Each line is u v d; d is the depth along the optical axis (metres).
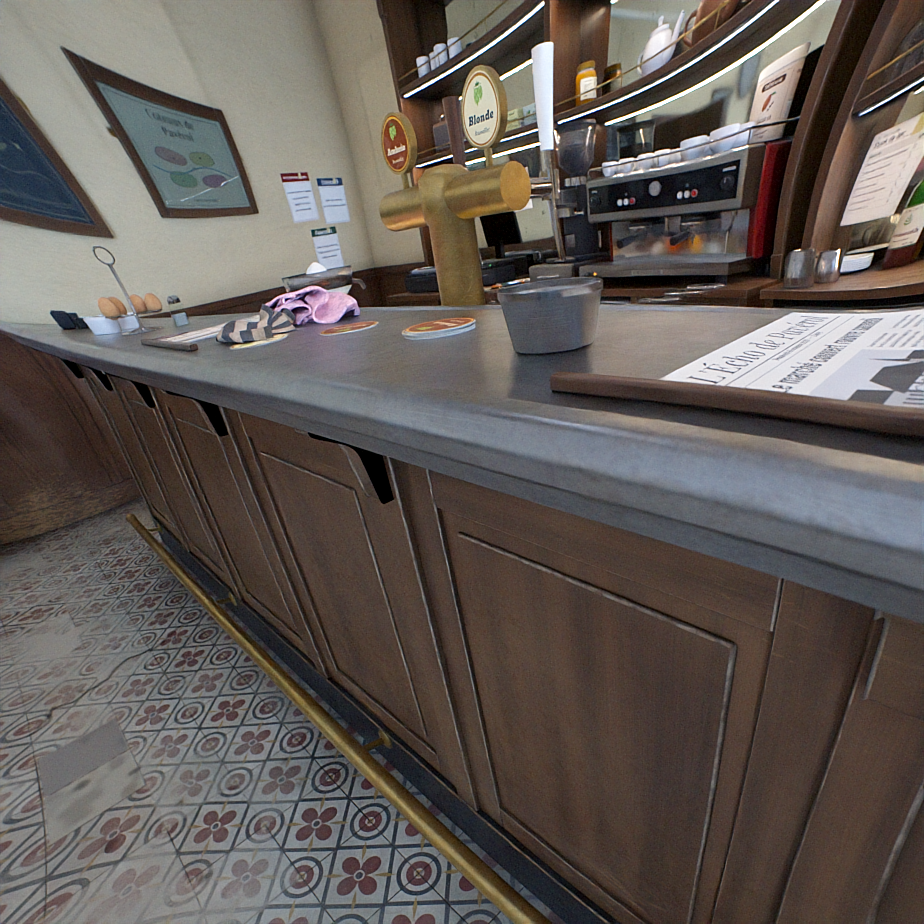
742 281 2.134
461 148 0.985
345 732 1.314
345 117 3.763
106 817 1.435
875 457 0.227
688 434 0.273
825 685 0.423
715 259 2.142
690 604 0.498
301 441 0.944
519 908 0.914
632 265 2.238
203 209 3.341
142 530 2.530
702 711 0.542
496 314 0.776
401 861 1.242
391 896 1.172
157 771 1.548
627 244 2.240
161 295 3.341
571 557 0.575
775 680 0.457
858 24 1.864
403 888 1.185
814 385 0.321
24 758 1.672
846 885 0.486
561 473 0.315
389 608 1.024
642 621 0.544
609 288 2.346
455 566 0.777
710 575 0.457
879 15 1.777
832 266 1.861
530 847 1.054
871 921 0.490
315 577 1.252
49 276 3.030
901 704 0.349
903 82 1.772
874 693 0.360
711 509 0.255
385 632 1.090
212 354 0.851
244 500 1.406
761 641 0.460
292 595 1.414
